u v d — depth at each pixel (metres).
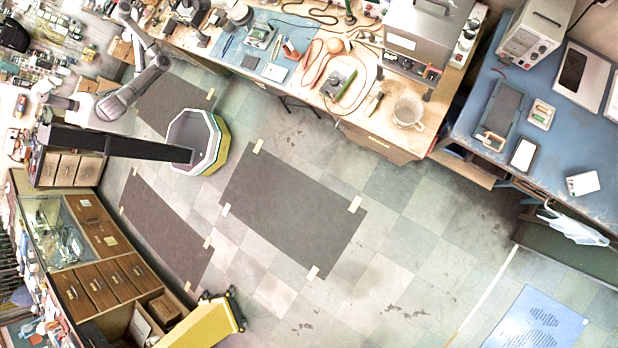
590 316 0.944
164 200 2.004
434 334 1.248
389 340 1.328
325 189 1.553
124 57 2.209
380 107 0.752
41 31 1.480
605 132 0.488
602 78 0.489
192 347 1.183
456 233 1.283
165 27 1.133
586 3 0.417
